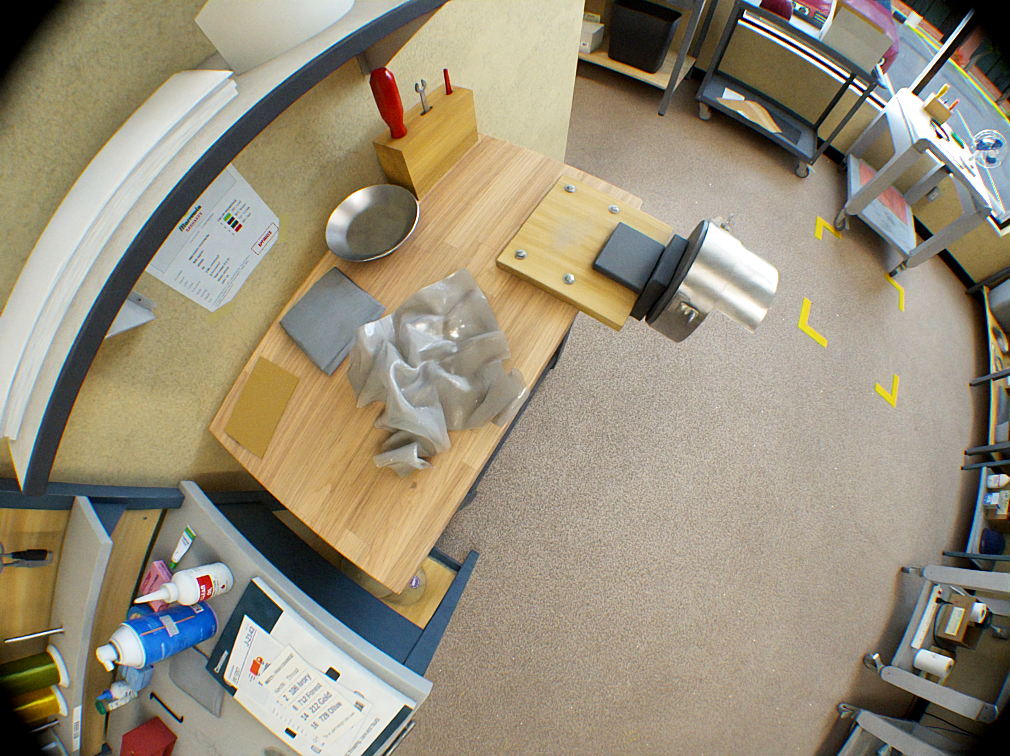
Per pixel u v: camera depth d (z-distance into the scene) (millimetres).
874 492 1228
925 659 744
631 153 1684
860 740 725
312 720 332
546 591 1202
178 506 417
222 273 384
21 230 123
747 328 370
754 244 1543
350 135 443
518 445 1333
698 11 1070
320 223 502
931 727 635
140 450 359
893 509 1198
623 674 1106
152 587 367
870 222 1383
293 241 473
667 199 1603
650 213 1580
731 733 991
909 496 1205
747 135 1762
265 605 376
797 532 1212
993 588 548
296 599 399
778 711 997
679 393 1369
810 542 1197
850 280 1502
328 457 444
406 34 306
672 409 1354
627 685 1093
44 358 123
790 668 1053
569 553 1235
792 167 1703
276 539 526
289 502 429
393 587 403
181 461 445
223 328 431
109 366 276
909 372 1368
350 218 517
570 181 519
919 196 1337
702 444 1318
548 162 555
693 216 1579
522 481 1302
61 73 86
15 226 116
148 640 250
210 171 163
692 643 1125
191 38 171
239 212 359
